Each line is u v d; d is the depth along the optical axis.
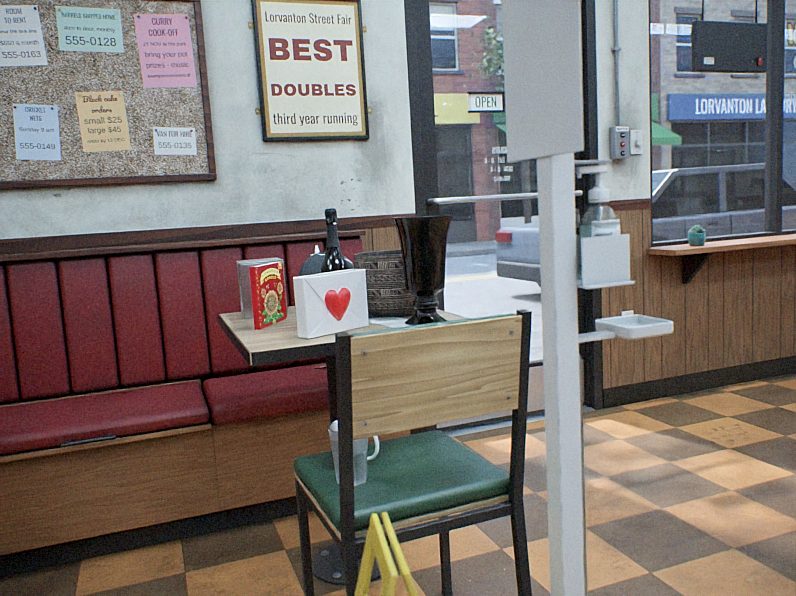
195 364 2.590
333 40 2.761
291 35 2.701
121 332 2.497
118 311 2.491
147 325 2.527
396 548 0.934
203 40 2.582
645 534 2.153
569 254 1.015
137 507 2.197
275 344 1.650
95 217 2.535
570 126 0.929
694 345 3.597
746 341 3.722
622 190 3.339
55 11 2.409
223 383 2.498
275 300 1.964
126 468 2.173
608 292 3.372
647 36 3.299
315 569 2.043
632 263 3.404
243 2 2.639
